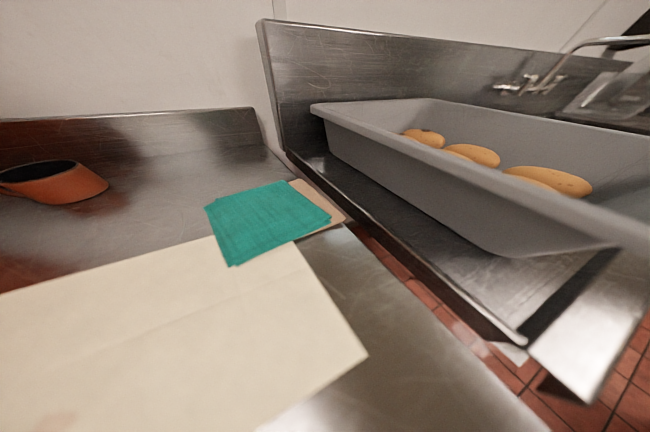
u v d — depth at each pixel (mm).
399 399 118
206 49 313
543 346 144
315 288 174
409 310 161
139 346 135
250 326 147
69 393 115
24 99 276
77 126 301
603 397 688
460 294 177
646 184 263
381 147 273
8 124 269
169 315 152
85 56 267
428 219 272
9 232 214
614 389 706
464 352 139
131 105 330
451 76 507
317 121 445
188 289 169
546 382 153
